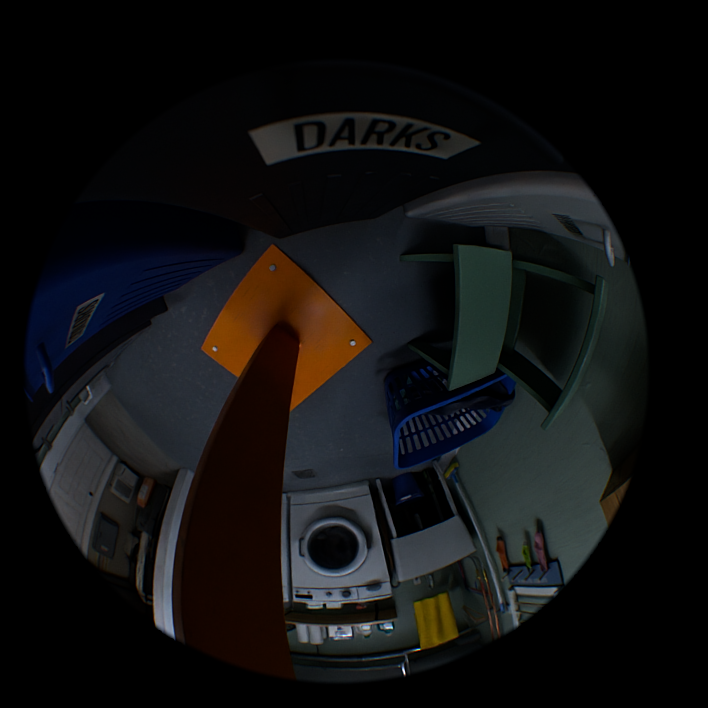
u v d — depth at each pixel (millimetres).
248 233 359
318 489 1242
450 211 242
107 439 840
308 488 1249
